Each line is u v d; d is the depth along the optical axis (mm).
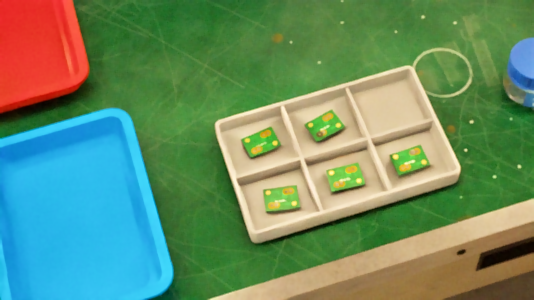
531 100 888
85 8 990
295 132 895
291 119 903
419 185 842
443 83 919
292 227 835
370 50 943
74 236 853
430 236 837
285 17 969
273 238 842
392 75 906
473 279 967
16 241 851
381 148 881
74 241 850
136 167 855
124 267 835
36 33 971
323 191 862
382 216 851
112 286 827
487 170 868
